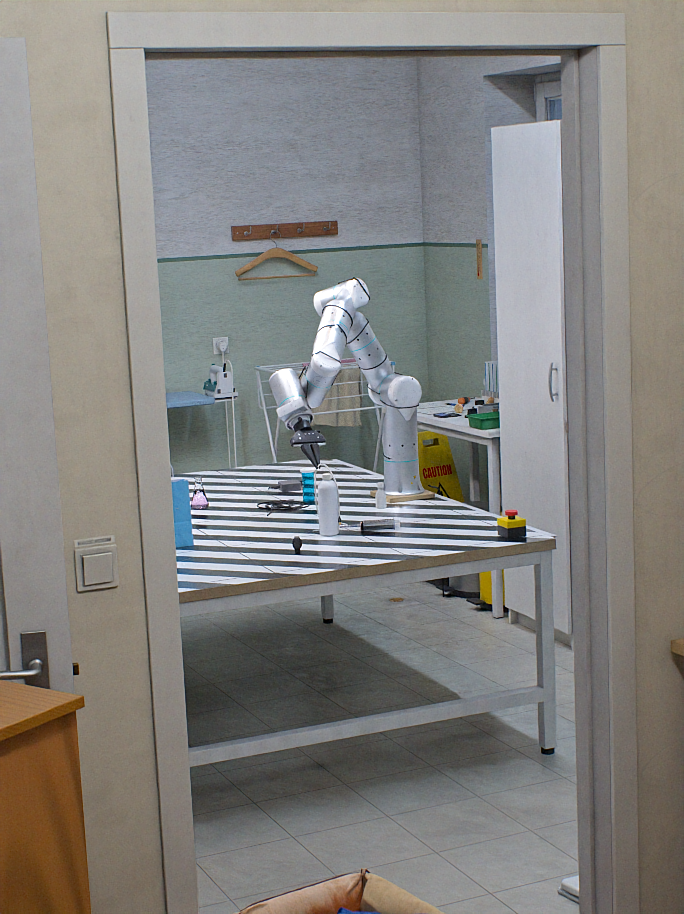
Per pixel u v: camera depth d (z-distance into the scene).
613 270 3.399
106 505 3.020
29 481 2.710
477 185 7.683
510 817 4.626
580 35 3.292
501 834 4.508
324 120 7.945
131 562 3.056
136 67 2.921
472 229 7.773
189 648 6.518
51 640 2.759
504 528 5.054
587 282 3.453
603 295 3.403
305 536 5.209
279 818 4.698
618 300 3.414
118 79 2.910
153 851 3.153
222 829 4.636
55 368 2.946
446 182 7.960
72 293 2.941
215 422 7.917
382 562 4.797
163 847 3.147
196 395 7.588
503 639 6.439
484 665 6.102
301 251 7.986
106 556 3.015
